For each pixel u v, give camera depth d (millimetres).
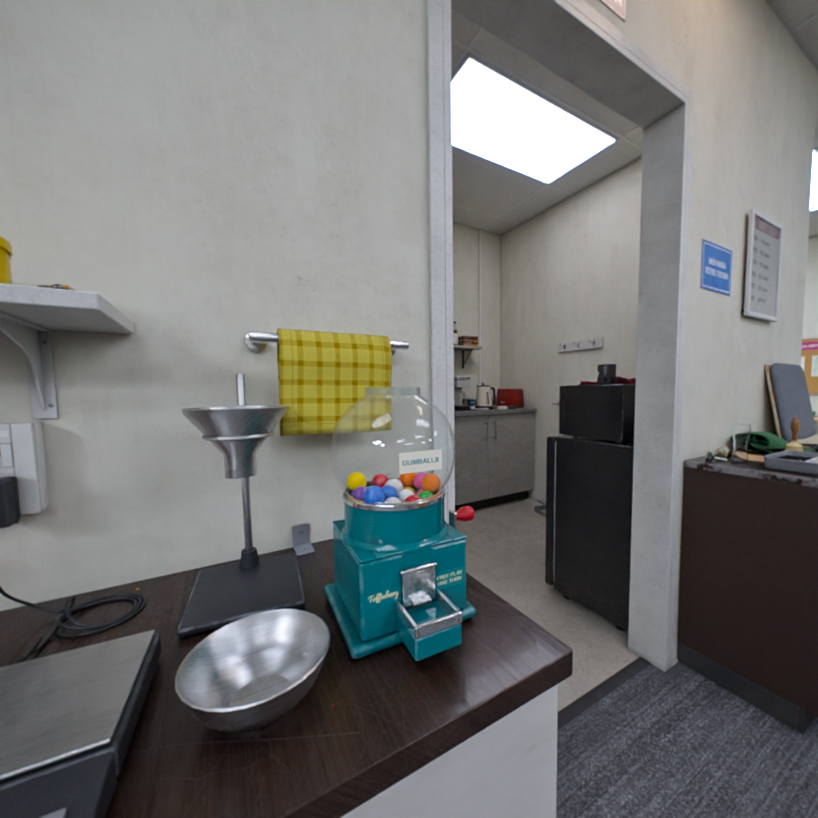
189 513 577
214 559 598
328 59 645
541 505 3194
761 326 1669
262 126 598
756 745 1084
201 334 572
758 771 1011
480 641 406
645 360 1374
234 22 570
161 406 551
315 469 674
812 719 1158
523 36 984
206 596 480
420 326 769
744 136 1475
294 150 625
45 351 480
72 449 503
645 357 1374
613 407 1564
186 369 564
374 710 320
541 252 3305
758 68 1504
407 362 758
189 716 316
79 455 507
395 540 399
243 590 494
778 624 1153
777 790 963
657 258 1320
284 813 243
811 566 1082
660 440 1341
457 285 3522
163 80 530
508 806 380
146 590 519
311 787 258
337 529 461
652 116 1279
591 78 1119
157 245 538
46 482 488
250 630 371
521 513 3131
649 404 1369
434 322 772
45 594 497
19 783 236
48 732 265
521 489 3428
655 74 1122
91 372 508
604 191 2753
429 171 750
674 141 1254
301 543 664
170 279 548
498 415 3231
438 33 738
